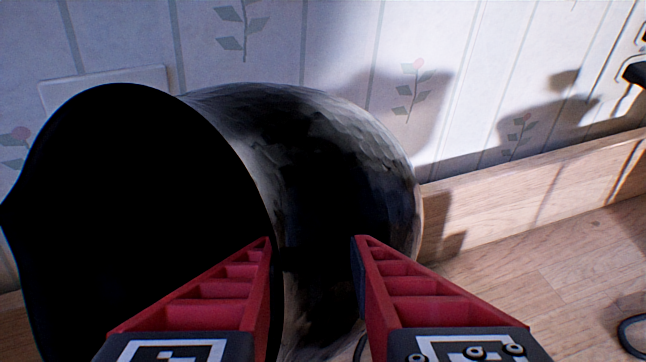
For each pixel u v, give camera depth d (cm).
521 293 50.9
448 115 45.4
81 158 18.1
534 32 42.8
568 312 49.7
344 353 45.2
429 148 47.4
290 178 14.8
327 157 16.4
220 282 11.5
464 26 39.4
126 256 21.7
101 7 28.5
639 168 57.1
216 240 26.2
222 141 13.1
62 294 18.3
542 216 55.7
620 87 52.0
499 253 54.2
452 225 49.7
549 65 46.2
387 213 17.8
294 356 15.2
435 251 51.8
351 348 45.5
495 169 48.0
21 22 27.4
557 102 50.3
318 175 15.7
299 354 15.5
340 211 15.9
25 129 31.4
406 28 37.4
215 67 33.6
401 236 18.8
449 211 47.9
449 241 51.5
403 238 19.0
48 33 28.3
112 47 30.1
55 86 29.9
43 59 29.1
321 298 15.2
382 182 18.1
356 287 13.9
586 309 50.1
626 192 59.8
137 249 22.3
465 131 47.8
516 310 49.5
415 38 38.3
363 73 38.6
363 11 35.1
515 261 53.6
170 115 20.7
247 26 32.5
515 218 53.7
